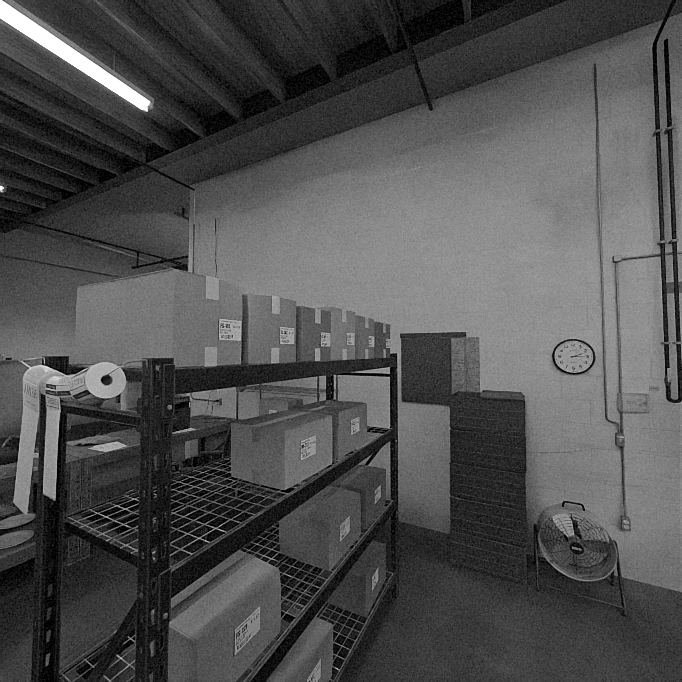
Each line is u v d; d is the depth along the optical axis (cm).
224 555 102.3
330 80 321.9
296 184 437.1
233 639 109.8
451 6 269.1
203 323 100.2
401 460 357.5
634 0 253.7
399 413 360.4
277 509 125.2
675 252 255.2
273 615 127.0
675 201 260.8
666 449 258.3
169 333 91.9
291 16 256.4
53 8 270.6
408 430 355.0
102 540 103.1
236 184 489.2
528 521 300.1
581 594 249.2
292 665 146.2
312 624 168.0
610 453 274.4
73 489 303.5
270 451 140.3
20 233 734.5
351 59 311.6
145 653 80.3
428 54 282.6
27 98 348.9
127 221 687.6
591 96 289.0
